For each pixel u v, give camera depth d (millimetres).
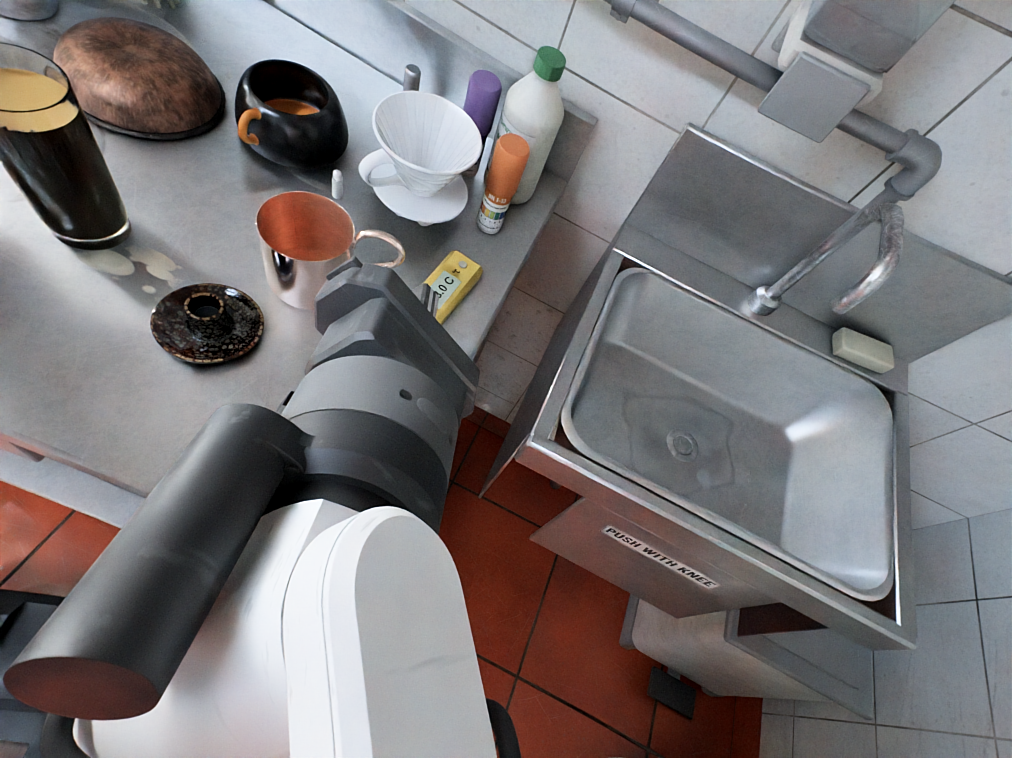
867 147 663
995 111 606
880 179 684
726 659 1124
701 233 797
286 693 167
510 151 611
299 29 778
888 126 606
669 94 690
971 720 942
